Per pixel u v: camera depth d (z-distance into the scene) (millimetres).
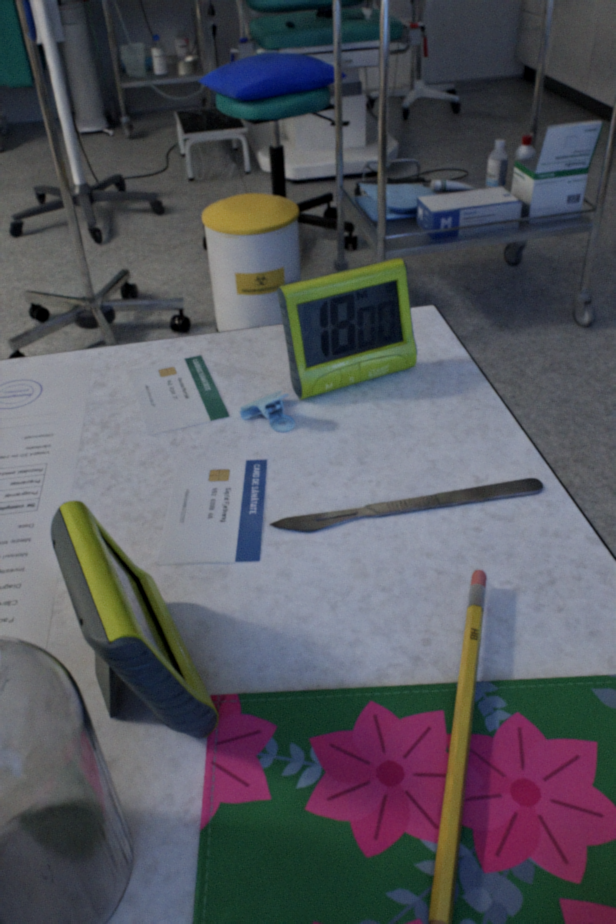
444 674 337
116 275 2397
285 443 475
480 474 443
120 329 2338
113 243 2877
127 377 545
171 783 303
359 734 311
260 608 371
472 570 385
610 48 3607
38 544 413
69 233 2976
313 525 413
